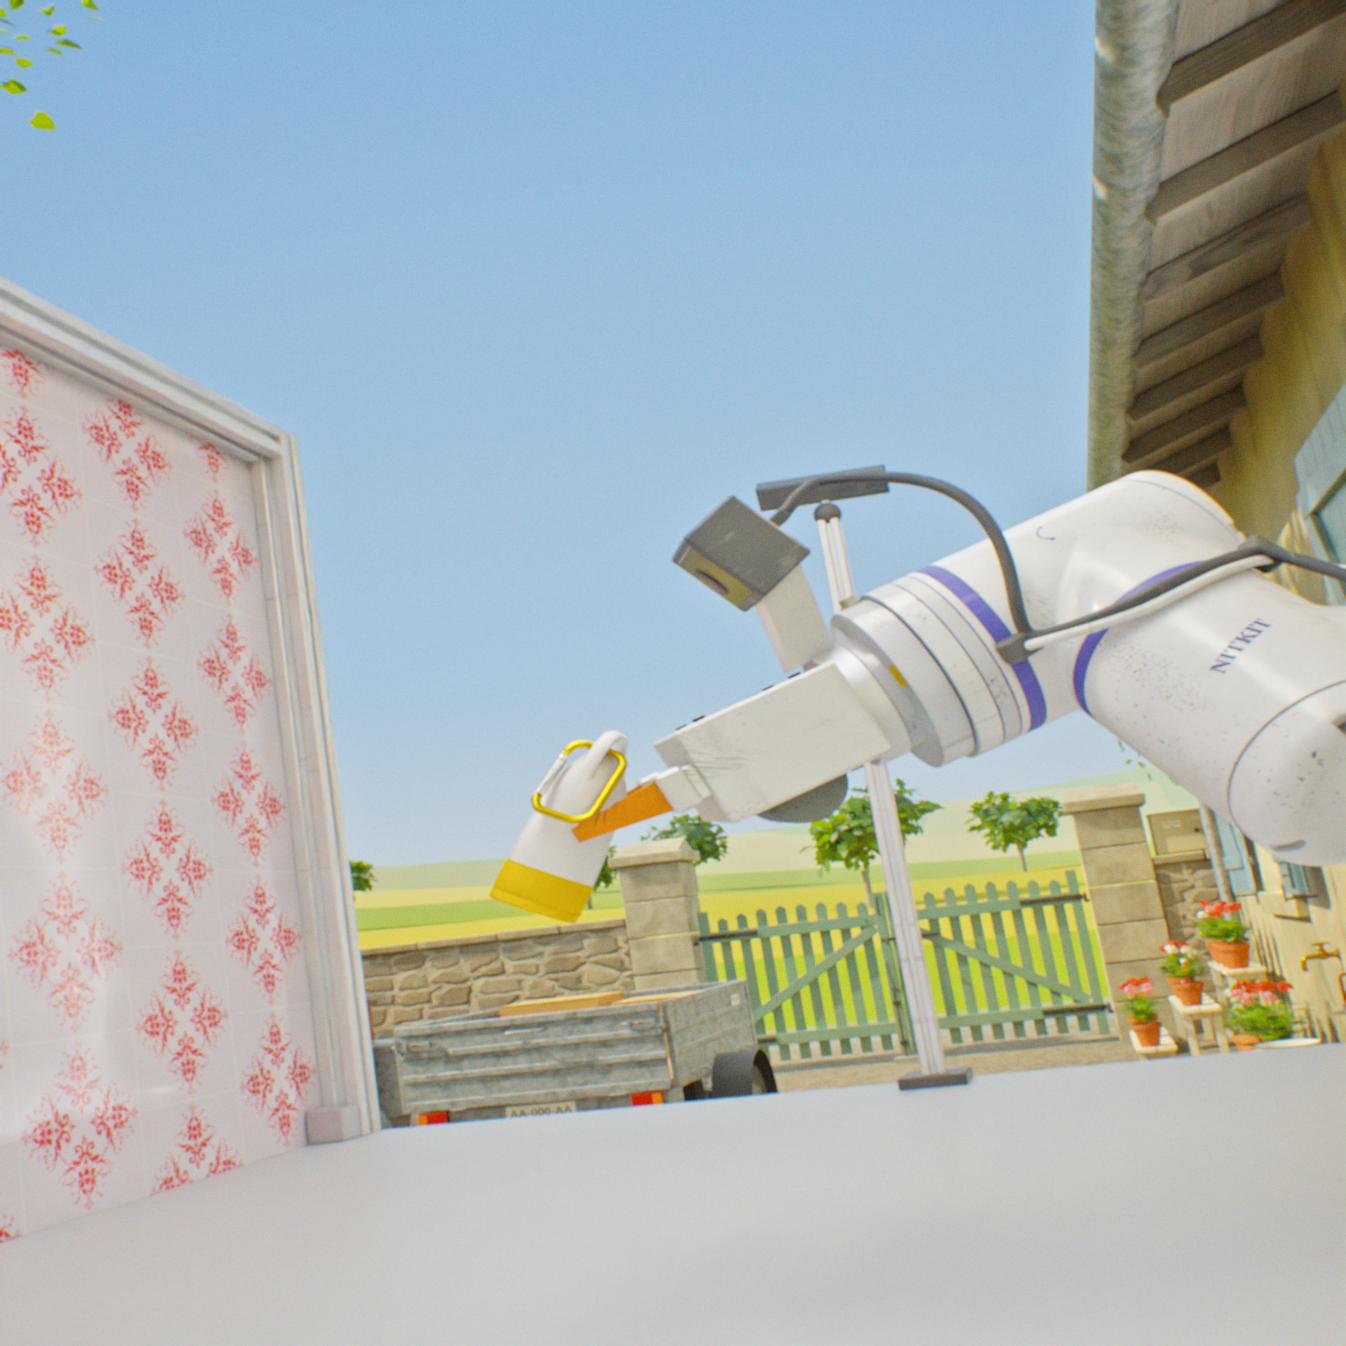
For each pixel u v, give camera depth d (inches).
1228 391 226.43
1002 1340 23.83
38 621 53.32
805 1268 30.28
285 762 67.28
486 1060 244.13
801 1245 32.47
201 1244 41.21
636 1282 30.73
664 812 26.97
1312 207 161.65
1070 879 399.19
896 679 28.37
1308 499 171.03
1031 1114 48.00
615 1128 56.49
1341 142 145.25
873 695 28.30
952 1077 57.84
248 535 68.61
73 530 56.35
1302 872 248.09
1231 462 251.43
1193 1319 23.80
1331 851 25.14
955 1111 50.67
